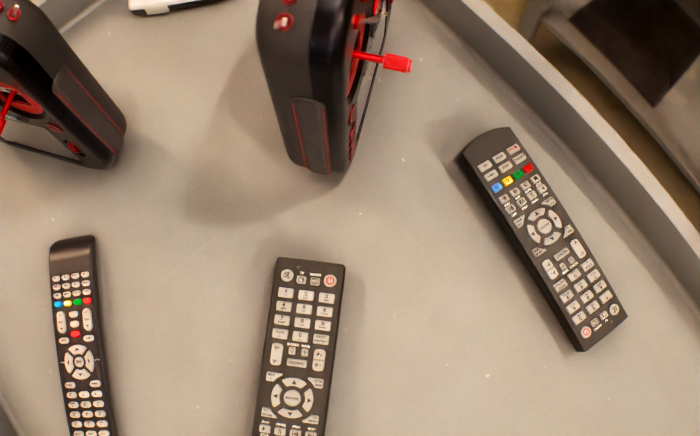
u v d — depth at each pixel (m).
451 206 0.457
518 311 0.427
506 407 0.401
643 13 1.245
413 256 0.444
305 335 0.398
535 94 0.463
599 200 0.457
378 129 0.480
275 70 0.287
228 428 0.399
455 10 0.482
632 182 0.414
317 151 0.382
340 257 0.444
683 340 0.411
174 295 0.435
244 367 0.416
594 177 0.460
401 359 0.417
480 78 0.497
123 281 0.438
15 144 0.464
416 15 0.521
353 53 0.328
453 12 0.487
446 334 0.422
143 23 0.526
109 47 0.518
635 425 0.389
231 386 0.410
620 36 1.213
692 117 1.144
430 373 0.412
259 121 0.485
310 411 0.379
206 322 0.427
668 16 1.248
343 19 0.255
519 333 0.421
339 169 0.414
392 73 0.499
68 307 0.414
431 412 0.402
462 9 0.471
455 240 0.447
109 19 0.530
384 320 0.427
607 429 0.390
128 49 0.516
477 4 0.461
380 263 0.442
